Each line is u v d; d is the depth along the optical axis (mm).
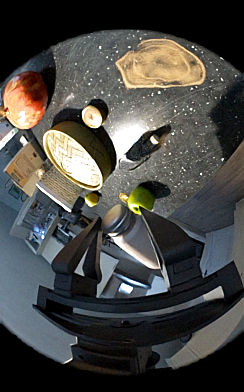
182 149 149
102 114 140
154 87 80
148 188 293
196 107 79
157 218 82
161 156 184
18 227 1574
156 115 119
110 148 224
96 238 107
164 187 257
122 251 2463
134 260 2367
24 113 87
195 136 117
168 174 214
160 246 54
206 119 85
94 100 124
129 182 311
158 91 83
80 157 224
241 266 467
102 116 143
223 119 68
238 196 883
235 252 652
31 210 1787
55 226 2257
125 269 2263
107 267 1963
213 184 1037
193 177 184
